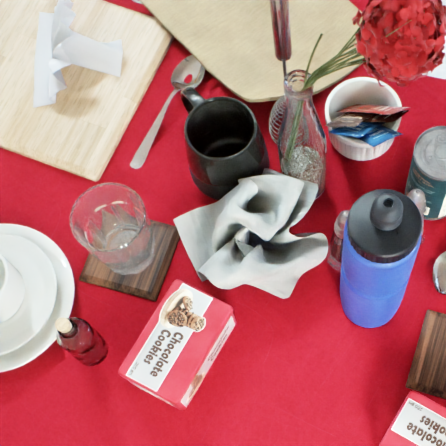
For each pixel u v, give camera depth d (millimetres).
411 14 580
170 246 848
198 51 913
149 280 835
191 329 774
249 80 905
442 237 855
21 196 875
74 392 807
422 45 594
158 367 763
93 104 896
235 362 815
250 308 833
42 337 814
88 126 887
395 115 835
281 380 809
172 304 782
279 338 822
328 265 847
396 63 605
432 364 804
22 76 908
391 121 818
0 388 808
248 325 827
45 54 915
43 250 843
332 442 789
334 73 914
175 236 852
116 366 815
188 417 798
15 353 810
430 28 595
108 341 823
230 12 938
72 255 853
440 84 914
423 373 801
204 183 830
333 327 826
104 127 887
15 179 881
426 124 898
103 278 836
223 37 927
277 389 806
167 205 870
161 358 766
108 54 897
